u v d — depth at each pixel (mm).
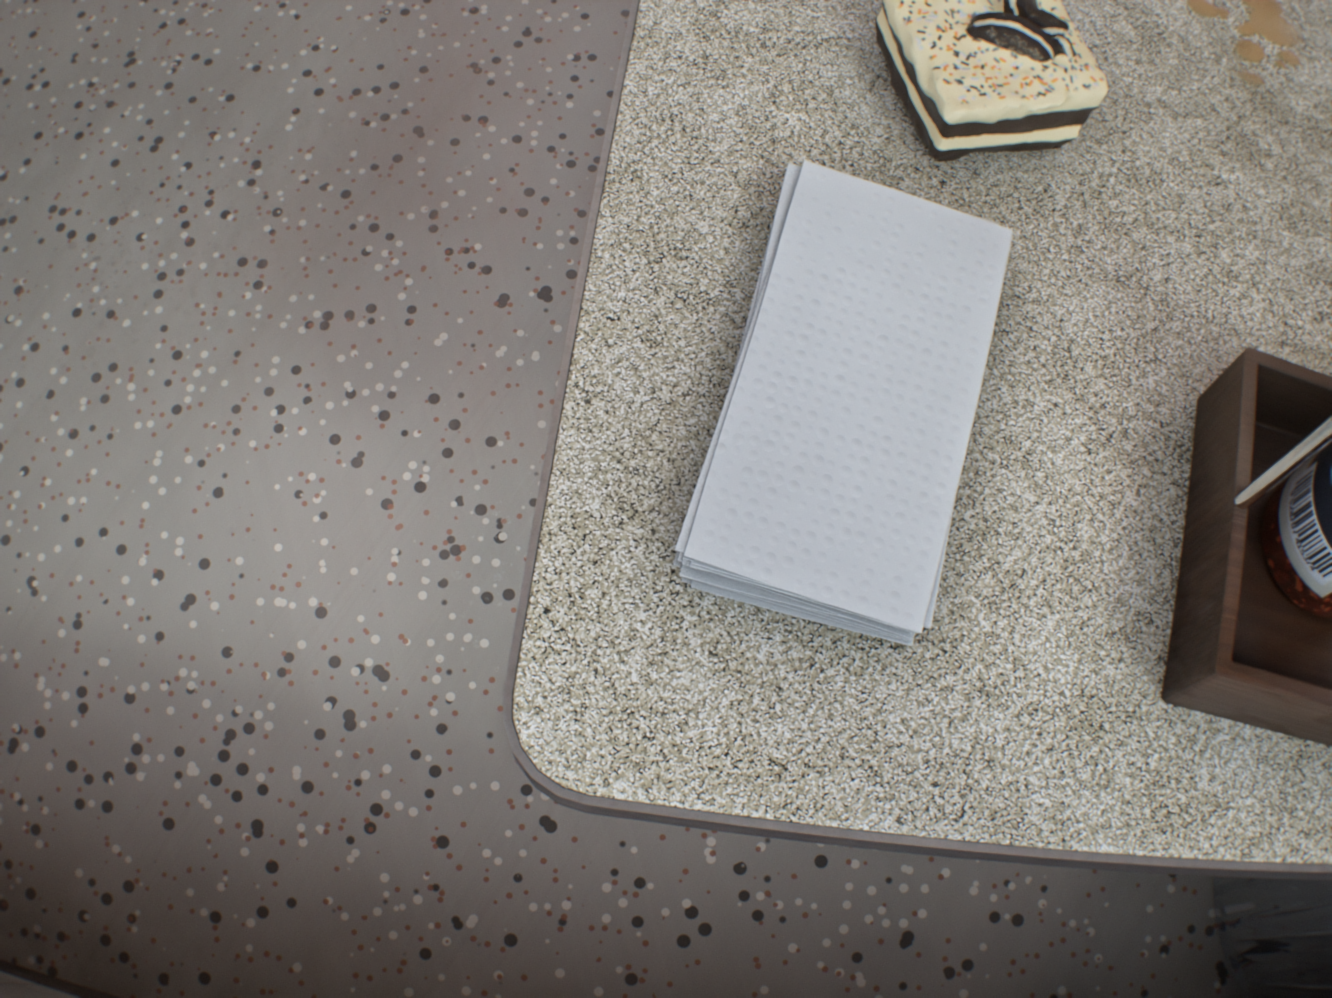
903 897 1105
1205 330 473
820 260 445
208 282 1295
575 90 1402
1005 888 1110
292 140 1364
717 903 1097
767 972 1077
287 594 1179
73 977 1035
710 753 407
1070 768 409
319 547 1197
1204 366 467
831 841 413
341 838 1101
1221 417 429
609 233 474
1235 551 392
